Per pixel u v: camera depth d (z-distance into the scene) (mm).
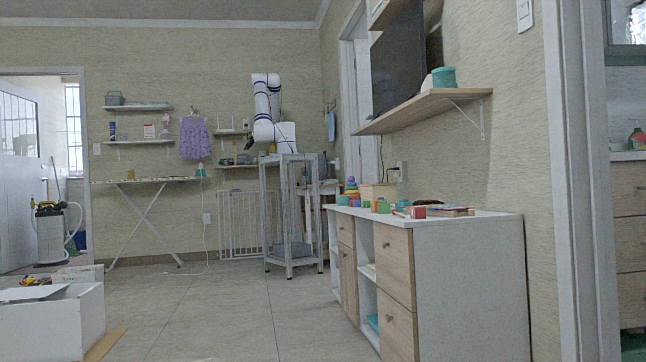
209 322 2410
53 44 4377
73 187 6248
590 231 1162
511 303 1346
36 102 5161
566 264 1175
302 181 4791
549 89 1205
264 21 4687
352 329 2169
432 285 1302
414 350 1291
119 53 4484
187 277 3720
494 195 1526
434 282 1304
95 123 4433
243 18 4595
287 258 3390
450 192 1863
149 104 4350
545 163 1255
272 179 4735
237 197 4639
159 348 2046
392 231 1430
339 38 3817
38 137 5179
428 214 1478
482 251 1332
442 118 1902
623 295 1312
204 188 4609
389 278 1488
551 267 1252
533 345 1353
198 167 4602
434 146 1999
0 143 4452
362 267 1985
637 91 1866
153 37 4544
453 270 1315
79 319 1934
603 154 1173
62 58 4390
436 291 1304
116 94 4473
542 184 1272
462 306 1318
